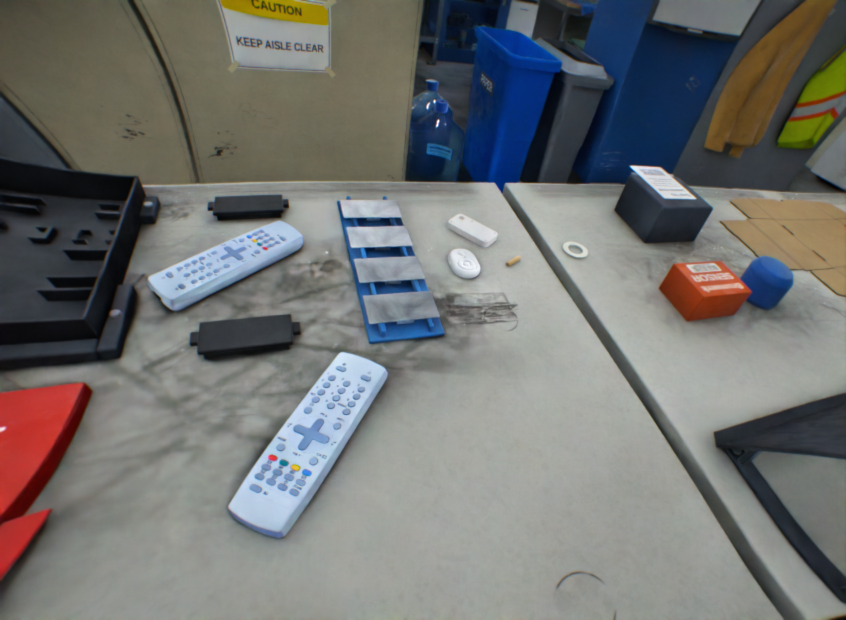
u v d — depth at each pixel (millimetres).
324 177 2054
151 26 1489
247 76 1646
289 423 399
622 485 445
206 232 589
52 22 1473
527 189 850
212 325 465
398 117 1966
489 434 457
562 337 580
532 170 2594
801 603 395
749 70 2331
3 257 493
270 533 336
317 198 694
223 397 427
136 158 1722
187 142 1746
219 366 450
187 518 345
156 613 305
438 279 614
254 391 439
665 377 565
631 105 2298
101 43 1501
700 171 2808
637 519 422
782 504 457
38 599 310
